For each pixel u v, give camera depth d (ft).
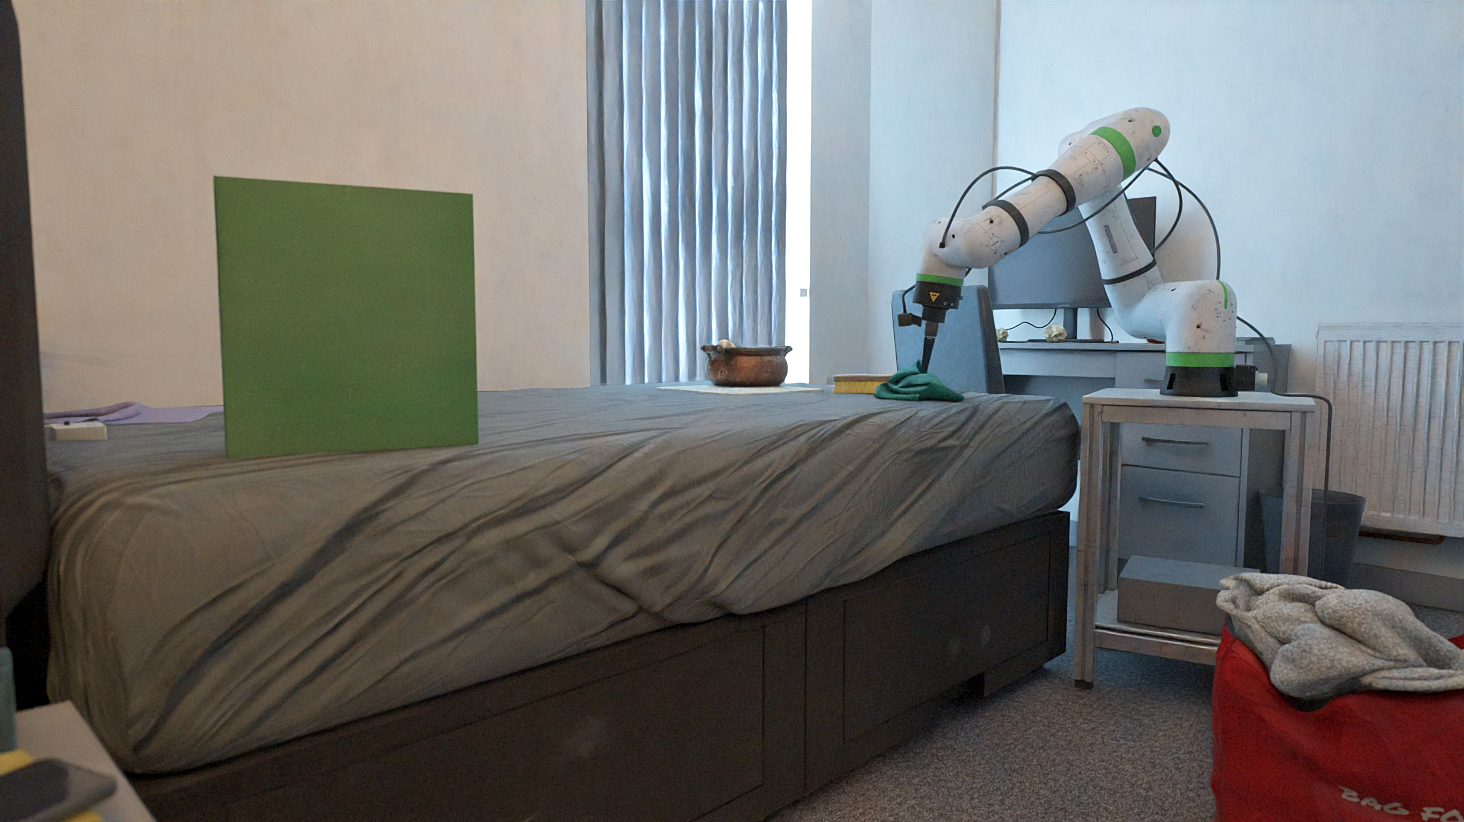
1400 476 8.611
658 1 9.000
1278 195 9.454
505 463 3.503
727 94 9.730
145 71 5.852
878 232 11.350
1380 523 8.725
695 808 4.276
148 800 2.672
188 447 3.666
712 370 7.889
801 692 4.781
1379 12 8.767
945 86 11.337
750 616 4.467
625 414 5.321
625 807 3.971
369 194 3.600
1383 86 8.778
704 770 4.303
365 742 3.127
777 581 4.401
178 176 6.017
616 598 3.726
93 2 5.639
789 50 10.595
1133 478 9.396
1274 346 8.972
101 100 5.697
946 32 11.284
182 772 2.814
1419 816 3.812
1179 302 6.544
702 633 4.241
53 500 3.015
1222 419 6.102
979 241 5.949
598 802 3.863
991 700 6.488
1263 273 9.593
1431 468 8.442
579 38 8.163
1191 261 10.084
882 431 5.112
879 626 5.247
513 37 7.697
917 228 11.426
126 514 2.646
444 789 3.349
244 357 3.440
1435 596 8.681
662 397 6.694
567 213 8.181
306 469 3.175
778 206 10.442
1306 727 4.112
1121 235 6.921
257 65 6.314
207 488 2.826
